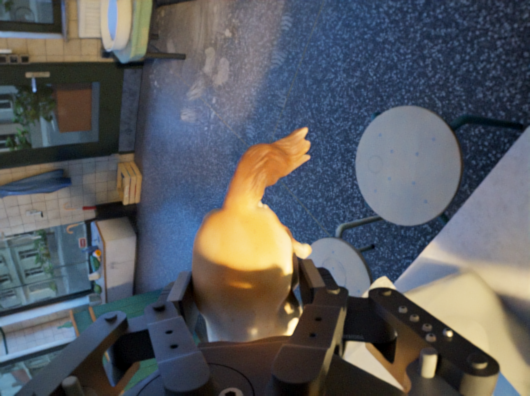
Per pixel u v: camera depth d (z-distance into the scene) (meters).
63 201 3.886
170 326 0.110
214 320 0.158
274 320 0.153
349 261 1.023
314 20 1.410
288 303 0.159
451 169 0.699
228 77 2.061
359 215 1.502
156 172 3.437
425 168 0.752
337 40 1.345
